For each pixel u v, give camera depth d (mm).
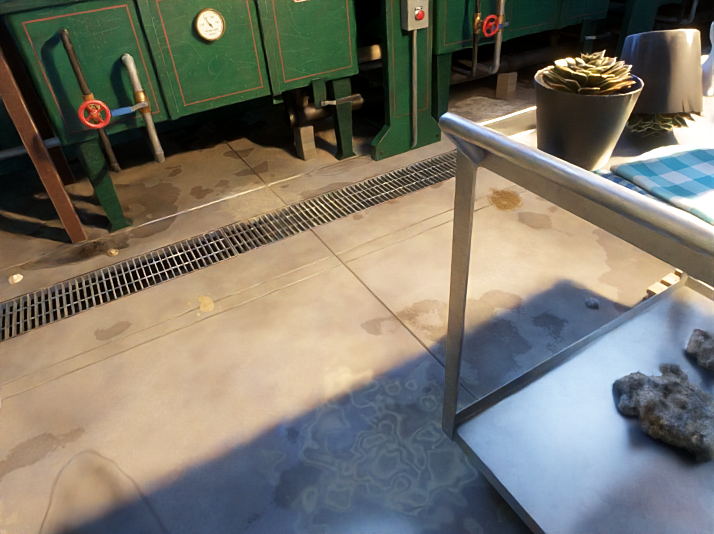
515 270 1695
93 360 1488
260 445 1213
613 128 551
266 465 1168
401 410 1268
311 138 2487
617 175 557
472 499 1066
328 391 1334
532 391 1095
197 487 1133
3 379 1449
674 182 532
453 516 1040
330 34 2111
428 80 2380
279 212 2164
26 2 1520
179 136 2957
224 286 1739
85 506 1111
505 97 3040
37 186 2537
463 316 804
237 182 2395
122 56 1736
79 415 1323
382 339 1477
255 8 1906
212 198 2280
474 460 962
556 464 951
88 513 1097
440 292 1631
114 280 1915
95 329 1602
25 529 1074
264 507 1085
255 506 1088
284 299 1659
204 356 1471
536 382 1114
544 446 985
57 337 1583
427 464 1141
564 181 432
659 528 839
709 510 856
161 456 1206
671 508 865
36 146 1794
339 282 1711
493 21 2509
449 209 2051
